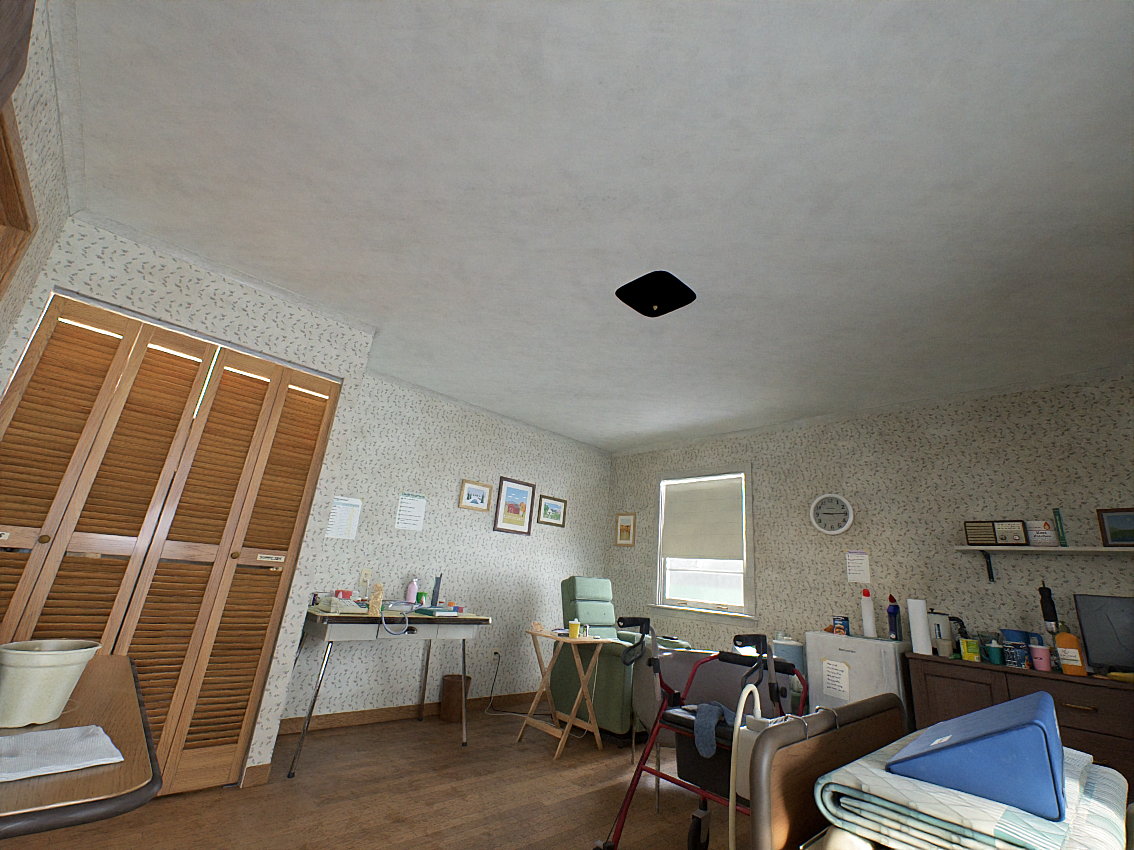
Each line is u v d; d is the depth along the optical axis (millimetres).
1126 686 2069
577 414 4205
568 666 3562
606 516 5152
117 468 2109
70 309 2089
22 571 1878
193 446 2301
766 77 1346
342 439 2749
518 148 1638
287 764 2475
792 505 3774
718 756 1682
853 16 1189
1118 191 1601
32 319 1984
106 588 2024
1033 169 1549
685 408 3846
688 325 2639
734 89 1385
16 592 1854
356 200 1939
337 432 2737
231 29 1344
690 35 1260
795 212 1805
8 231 1677
